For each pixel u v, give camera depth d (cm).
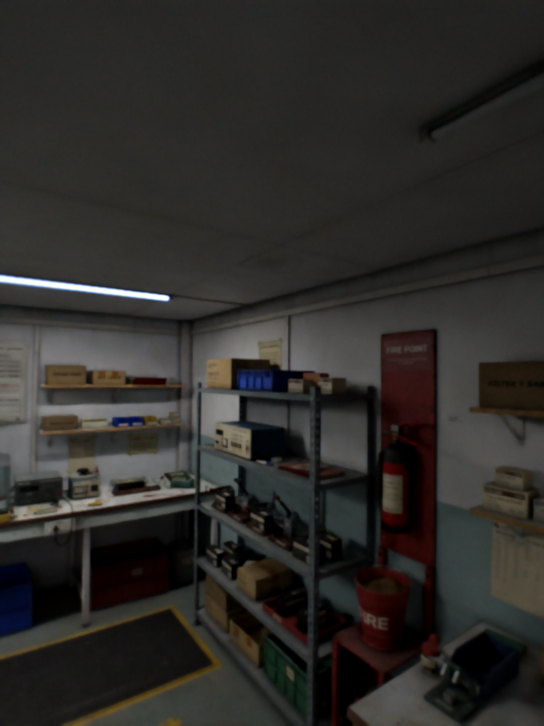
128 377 365.4
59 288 256.8
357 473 209.2
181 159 102.6
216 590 271.1
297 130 89.9
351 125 87.8
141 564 317.9
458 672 114.9
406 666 186.3
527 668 130.3
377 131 89.8
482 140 92.1
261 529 232.9
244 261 194.2
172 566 341.9
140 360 377.0
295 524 227.5
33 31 62.9
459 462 169.3
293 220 142.6
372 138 92.5
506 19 59.9
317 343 246.3
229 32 63.6
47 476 298.3
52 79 73.8
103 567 303.1
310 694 181.4
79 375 326.9
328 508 233.7
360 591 174.4
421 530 181.6
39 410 328.6
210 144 95.8
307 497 249.4
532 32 62.0
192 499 324.4
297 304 263.6
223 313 347.6
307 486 188.6
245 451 241.7
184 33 63.8
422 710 113.9
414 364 187.7
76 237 161.3
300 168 106.7
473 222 141.5
